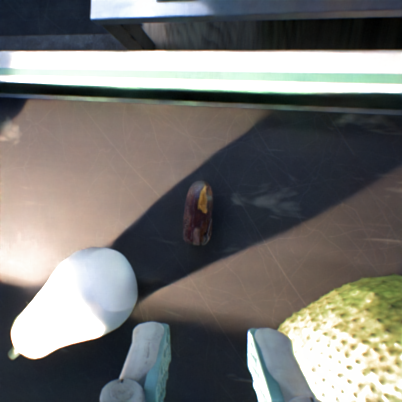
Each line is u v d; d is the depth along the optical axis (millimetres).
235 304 315
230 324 320
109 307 275
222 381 331
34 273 381
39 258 376
